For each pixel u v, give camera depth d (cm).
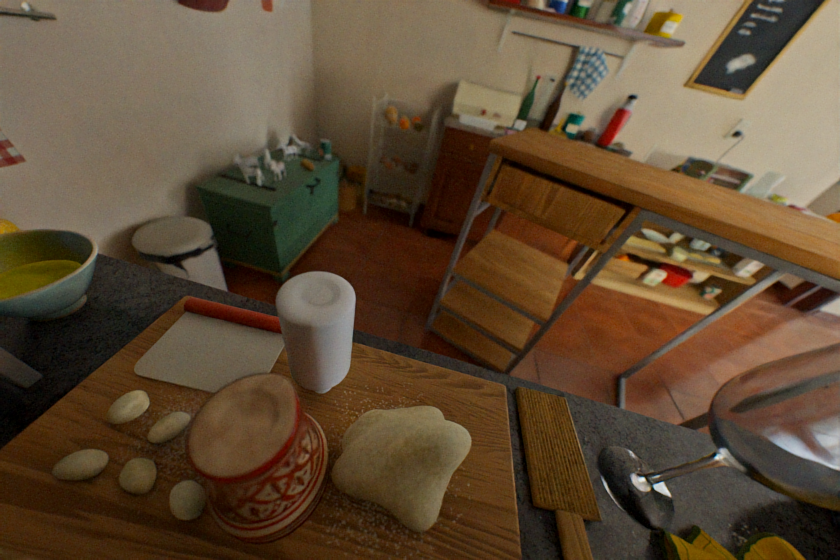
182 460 20.9
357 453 19.1
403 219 238.5
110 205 102.5
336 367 21.2
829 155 171.7
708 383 158.2
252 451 12.5
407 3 170.0
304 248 172.5
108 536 17.5
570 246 198.4
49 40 77.0
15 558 14.2
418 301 166.1
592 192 115.8
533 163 81.5
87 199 95.3
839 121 161.4
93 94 89.2
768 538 25.2
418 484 18.9
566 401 31.9
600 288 212.4
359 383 28.0
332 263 178.2
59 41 78.9
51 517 17.7
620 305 200.2
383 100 206.6
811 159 174.8
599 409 33.0
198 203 139.7
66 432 21.0
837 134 165.0
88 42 84.7
